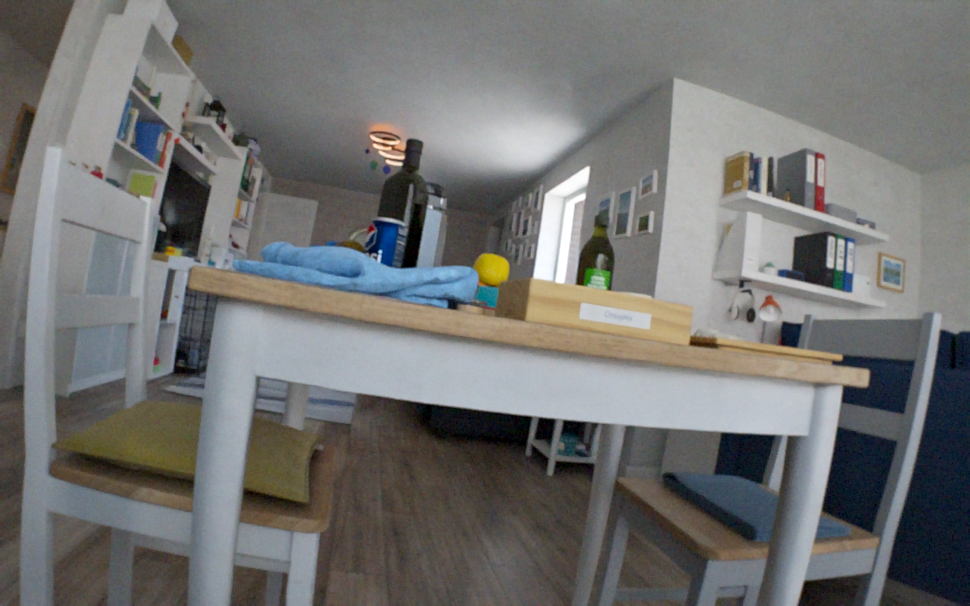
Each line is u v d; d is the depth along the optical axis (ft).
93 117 7.748
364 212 24.889
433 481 7.593
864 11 6.194
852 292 9.492
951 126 8.349
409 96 12.765
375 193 24.687
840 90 8.463
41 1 8.846
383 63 11.100
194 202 13.136
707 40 8.105
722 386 1.925
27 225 6.940
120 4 8.212
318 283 1.616
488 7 8.414
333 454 3.095
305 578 2.054
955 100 7.473
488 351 1.766
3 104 11.033
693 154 9.561
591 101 11.431
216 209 15.915
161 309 10.752
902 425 2.589
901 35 6.395
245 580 3.774
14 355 6.964
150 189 10.028
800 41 7.403
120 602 2.822
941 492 3.326
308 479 2.553
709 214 9.535
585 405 1.816
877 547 2.450
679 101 9.592
